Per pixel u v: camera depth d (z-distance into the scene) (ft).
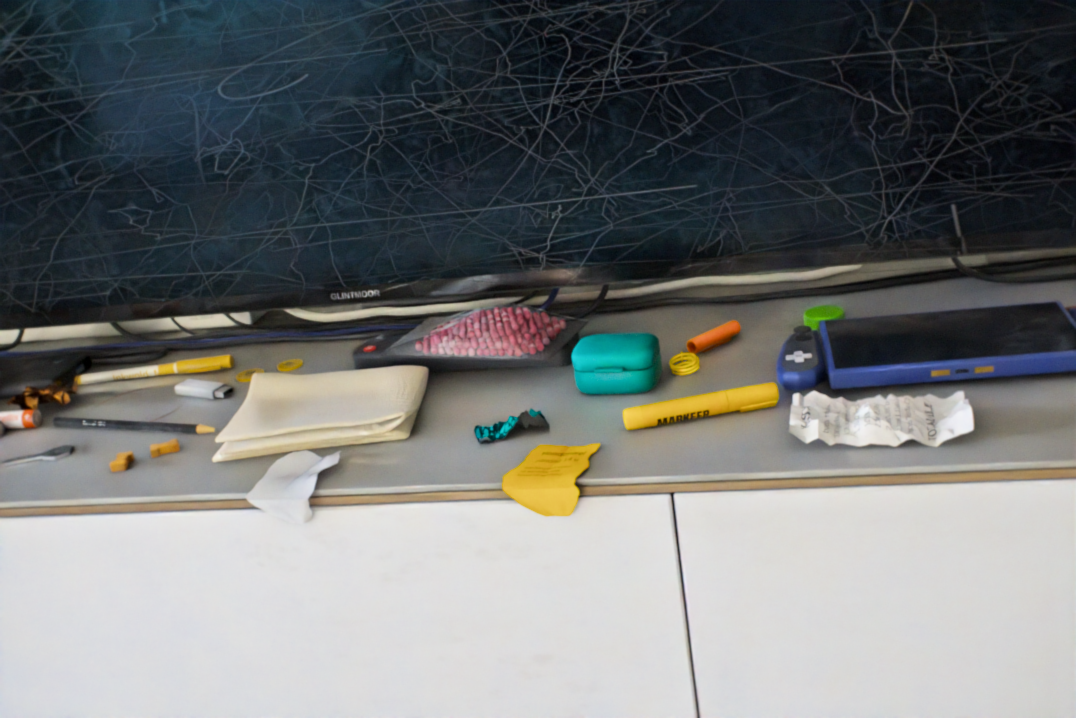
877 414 2.548
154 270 3.549
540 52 3.087
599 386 2.911
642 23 3.011
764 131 3.053
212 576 2.805
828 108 3.001
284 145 3.320
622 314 3.453
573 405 2.900
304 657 2.844
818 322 3.092
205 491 2.751
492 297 3.777
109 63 3.329
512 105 3.154
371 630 2.775
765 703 2.640
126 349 3.779
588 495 2.547
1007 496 2.348
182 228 3.479
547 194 3.227
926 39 2.896
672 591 2.578
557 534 2.580
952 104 2.941
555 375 3.095
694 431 2.669
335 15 3.154
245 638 2.857
